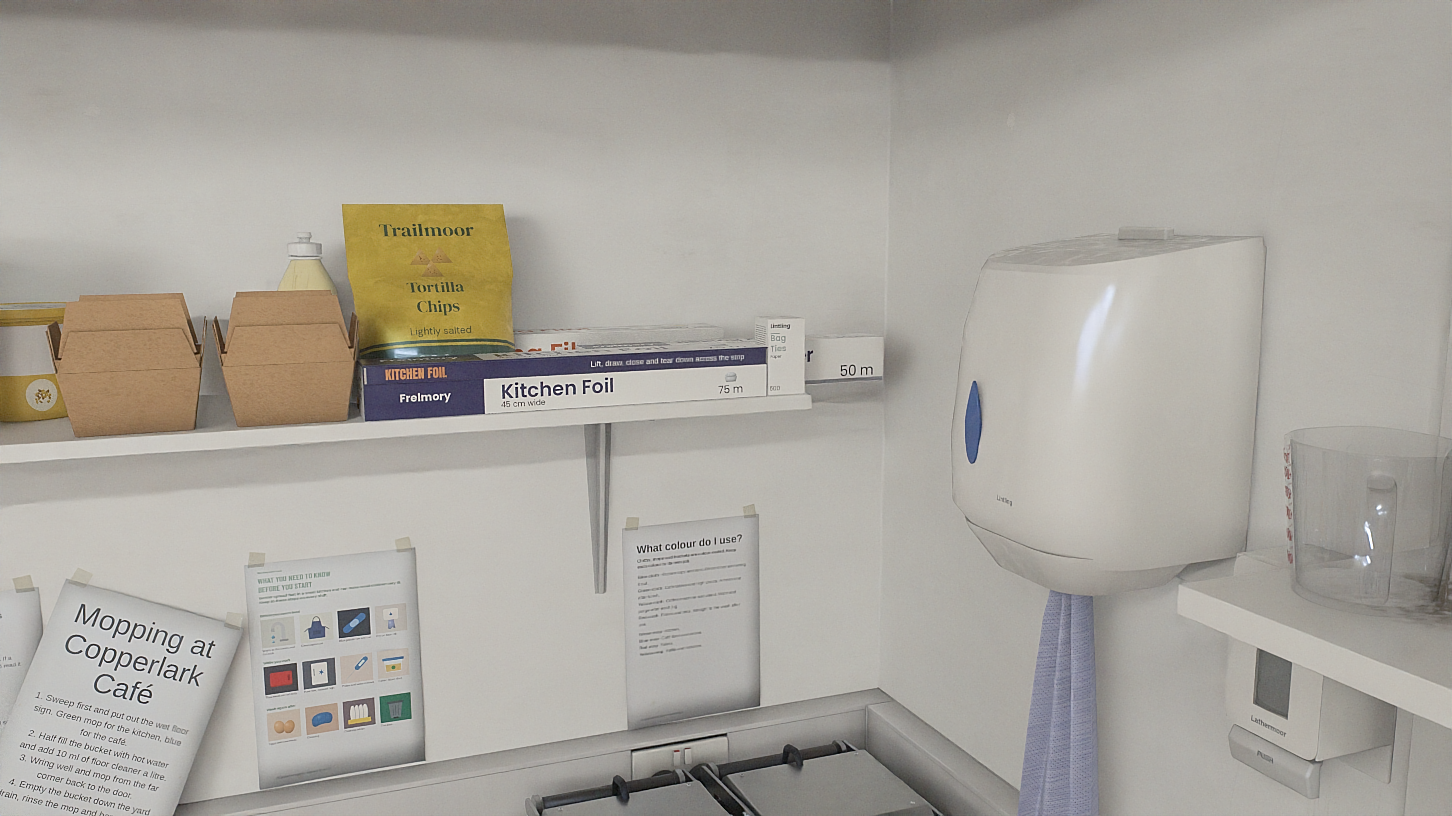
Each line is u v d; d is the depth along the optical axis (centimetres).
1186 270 107.3
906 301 172.5
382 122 147.7
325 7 143.4
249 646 150.8
